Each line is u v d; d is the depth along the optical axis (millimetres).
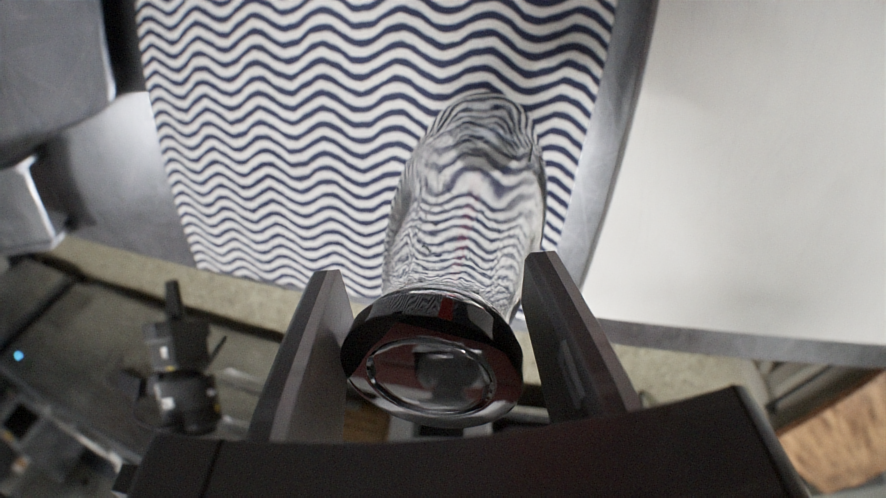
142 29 238
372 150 280
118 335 1614
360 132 273
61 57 186
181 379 418
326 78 252
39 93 177
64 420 1179
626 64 216
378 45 234
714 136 217
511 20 213
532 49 222
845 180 206
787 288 271
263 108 271
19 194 312
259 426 58
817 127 192
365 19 225
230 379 1557
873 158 189
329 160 290
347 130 274
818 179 212
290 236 342
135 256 1774
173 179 326
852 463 798
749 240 254
